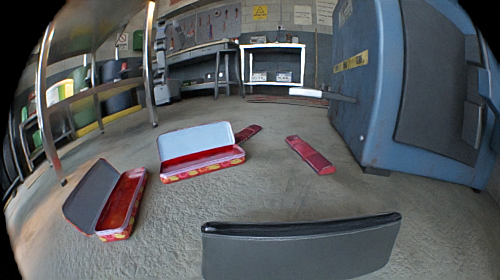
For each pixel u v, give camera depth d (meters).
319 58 2.150
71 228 0.151
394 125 0.251
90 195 0.182
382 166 0.304
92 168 0.212
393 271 0.134
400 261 0.143
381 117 0.253
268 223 0.137
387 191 0.275
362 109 0.308
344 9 0.291
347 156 0.415
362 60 0.270
